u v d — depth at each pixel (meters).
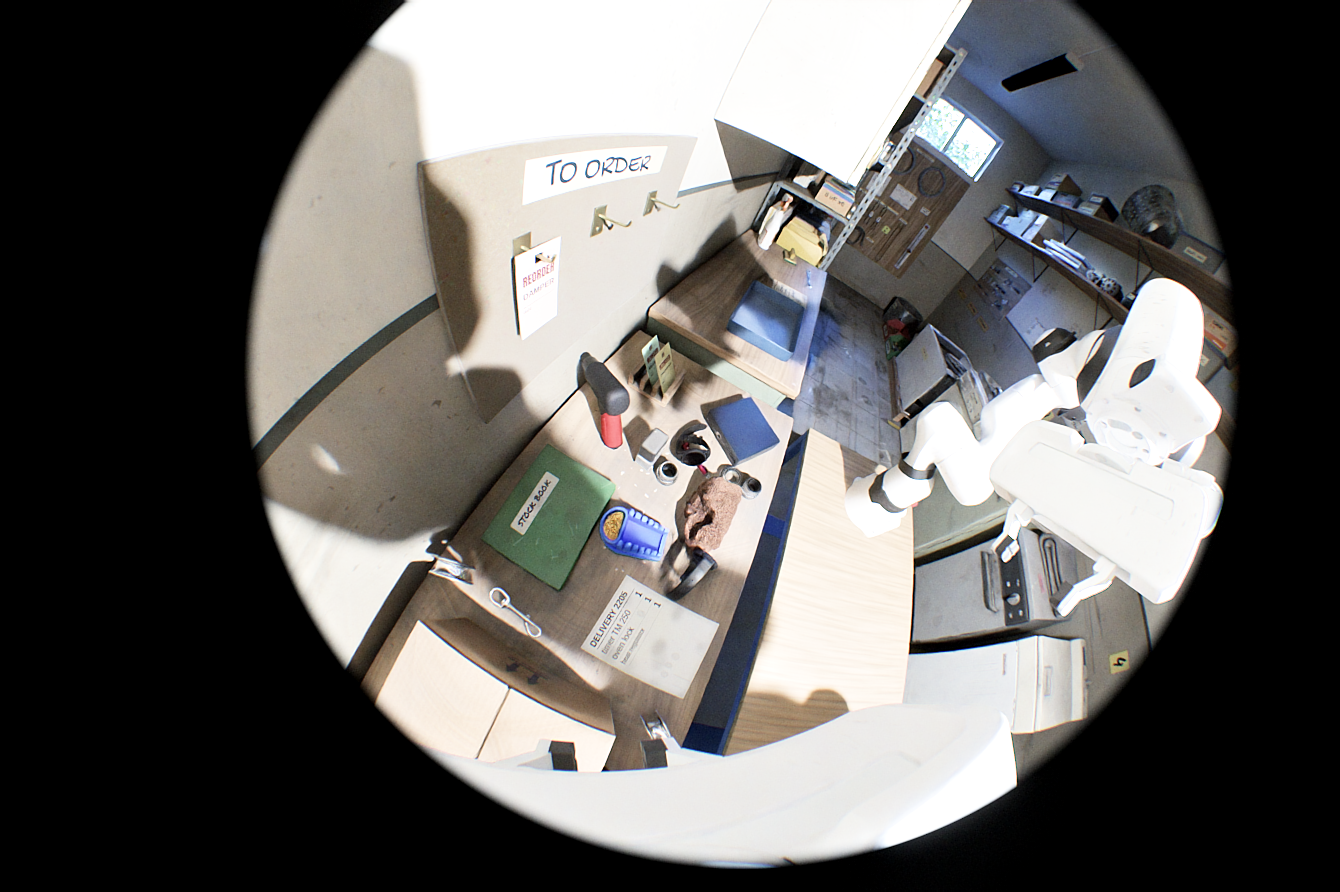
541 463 0.460
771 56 0.370
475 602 0.278
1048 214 2.041
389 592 0.183
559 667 0.277
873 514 0.721
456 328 0.222
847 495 0.805
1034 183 2.401
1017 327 2.216
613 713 0.257
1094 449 0.133
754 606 0.959
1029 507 0.173
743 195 1.024
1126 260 1.100
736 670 0.767
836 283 4.067
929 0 0.218
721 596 0.458
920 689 0.827
